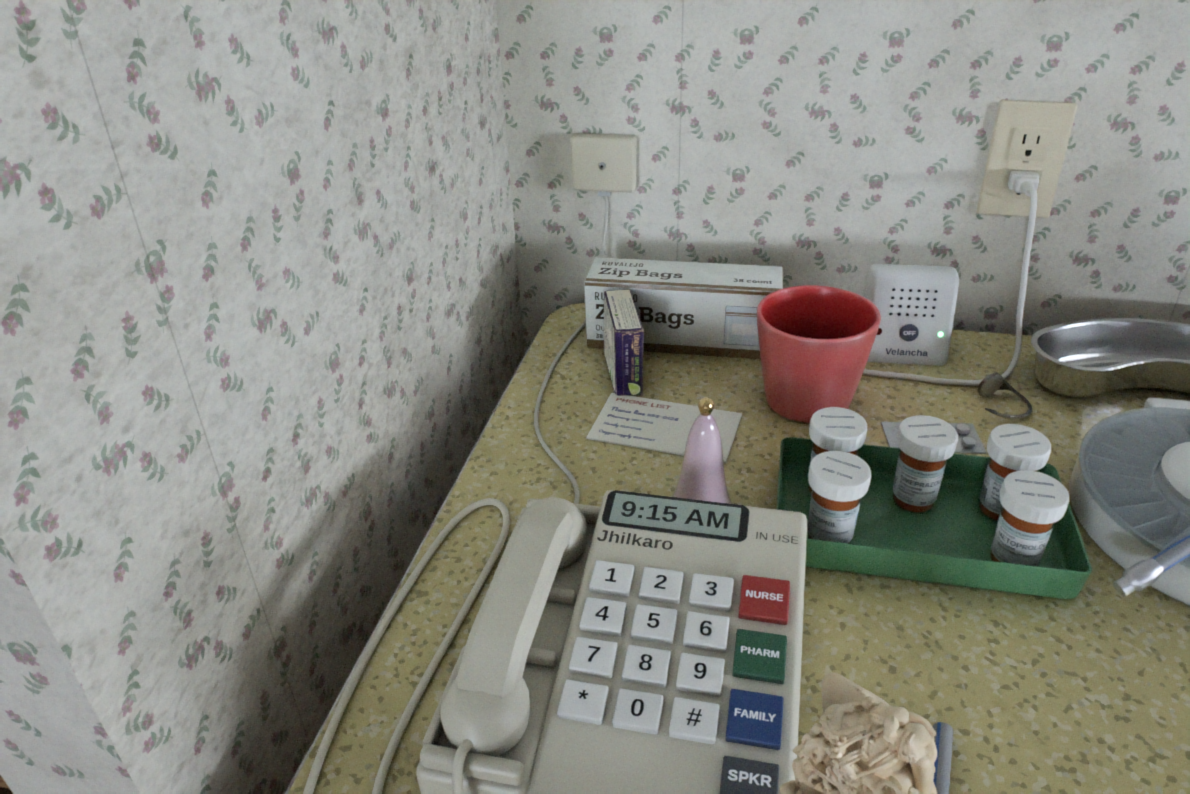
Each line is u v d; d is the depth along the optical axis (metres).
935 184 0.875
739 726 0.477
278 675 0.581
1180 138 0.800
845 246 0.931
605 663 0.512
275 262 0.534
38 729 0.440
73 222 0.376
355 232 0.632
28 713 0.433
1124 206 0.844
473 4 0.816
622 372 0.822
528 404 0.833
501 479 0.738
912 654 0.568
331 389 0.619
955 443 0.644
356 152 0.622
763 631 0.527
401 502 0.760
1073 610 0.594
